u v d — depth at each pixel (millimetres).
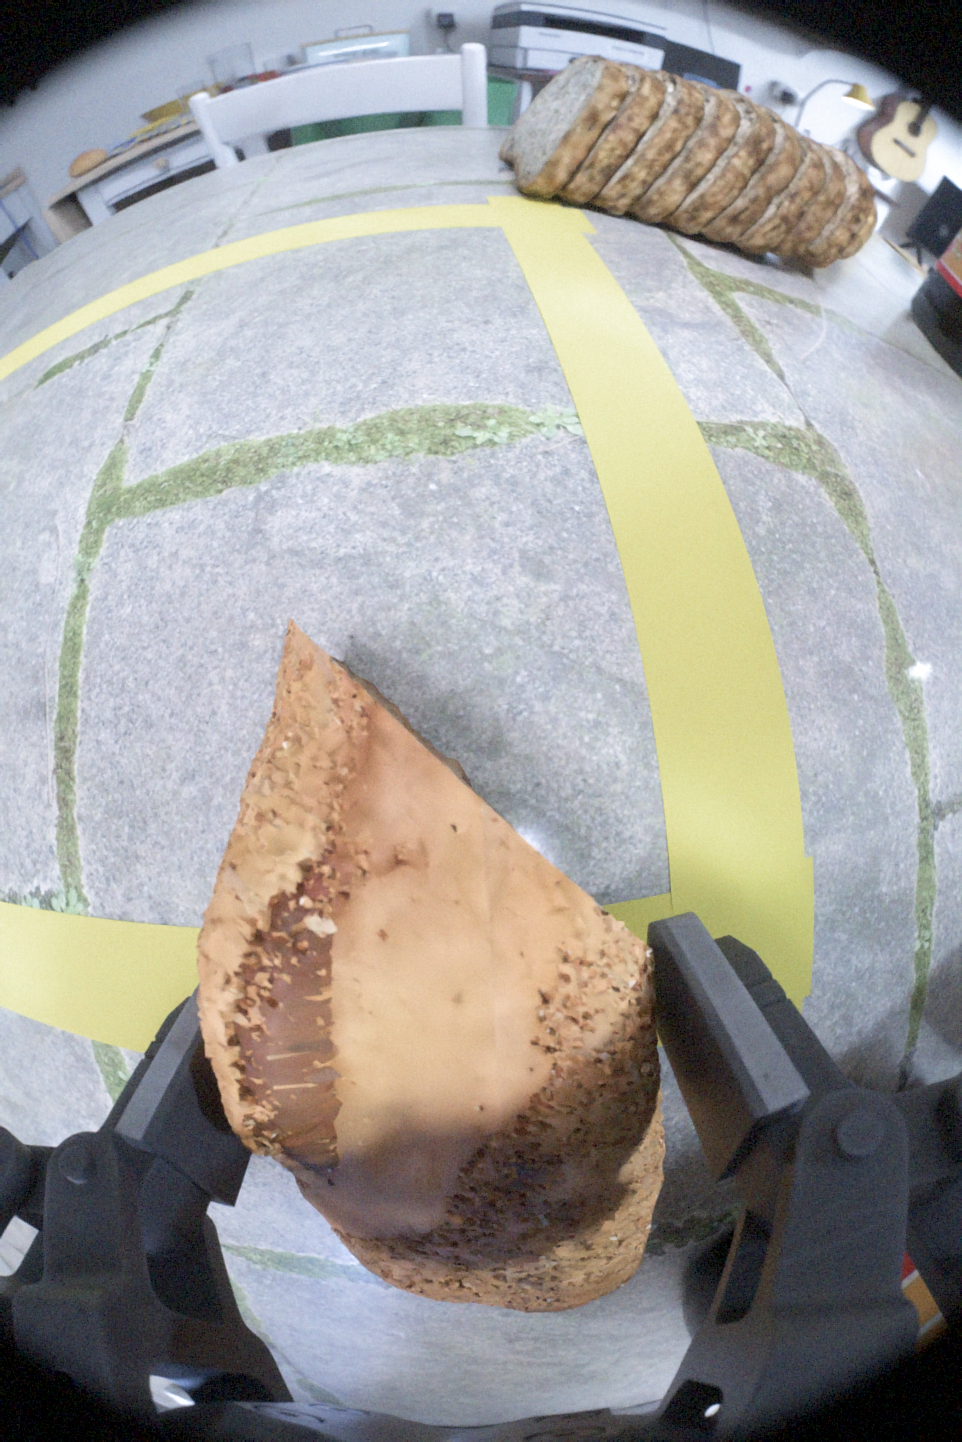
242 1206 71
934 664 94
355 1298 64
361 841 52
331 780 55
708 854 87
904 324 134
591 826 88
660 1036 60
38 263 169
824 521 101
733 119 55
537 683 93
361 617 95
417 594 96
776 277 128
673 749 90
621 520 99
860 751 90
